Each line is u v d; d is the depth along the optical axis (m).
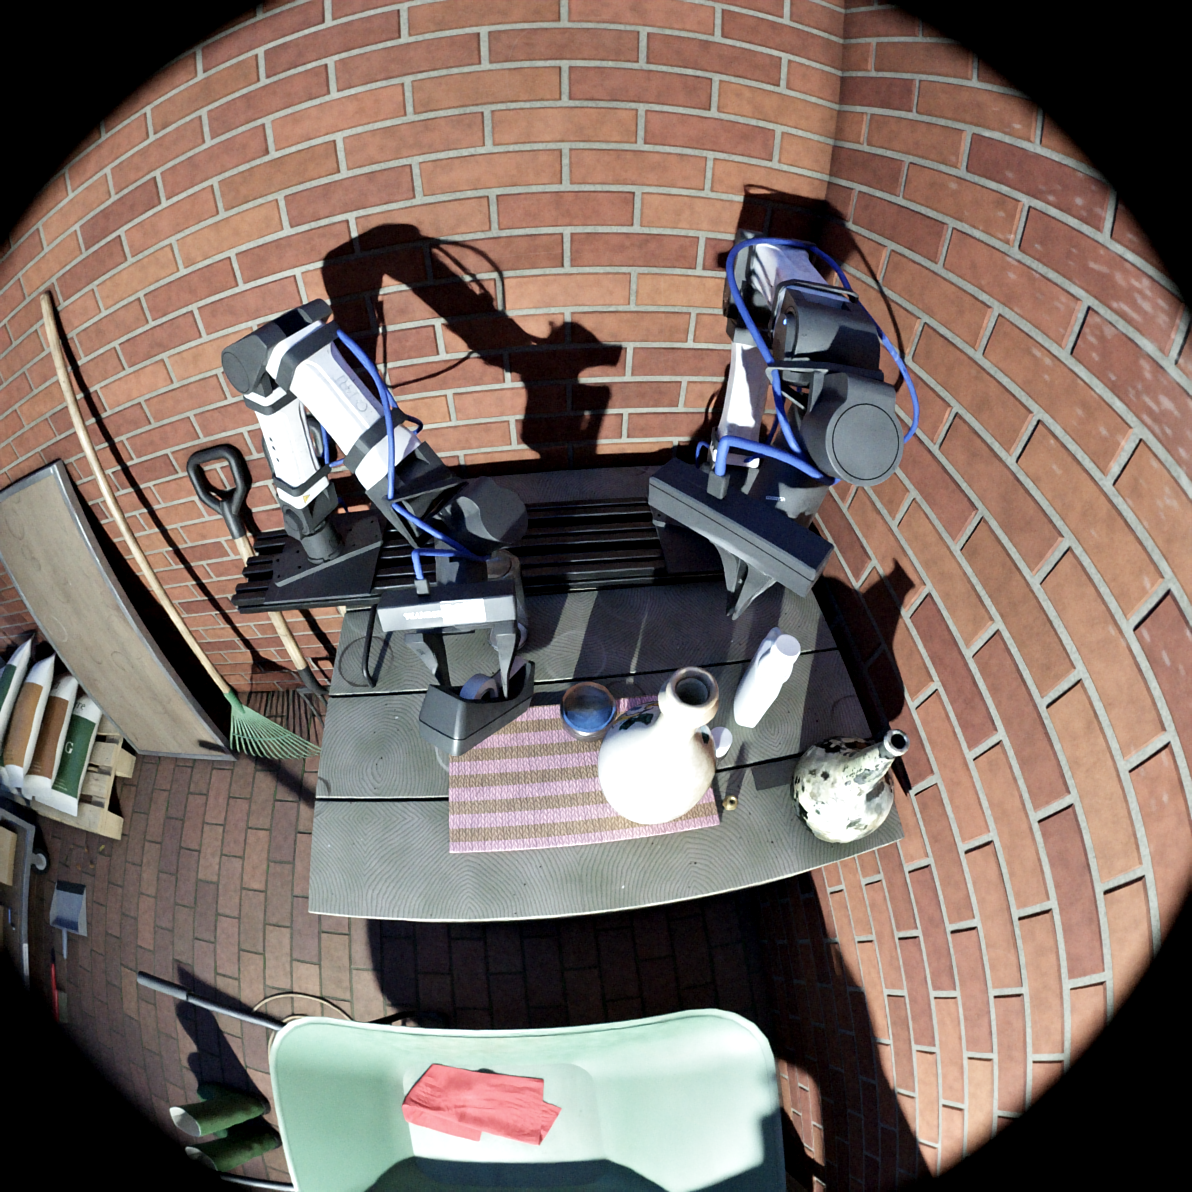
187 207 0.417
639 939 1.114
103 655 1.028
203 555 1.007
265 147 0.391
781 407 0.313
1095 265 0.175
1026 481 0.350
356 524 0.779
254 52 0.246
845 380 0.253
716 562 0.735
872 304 0.530
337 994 0.970
